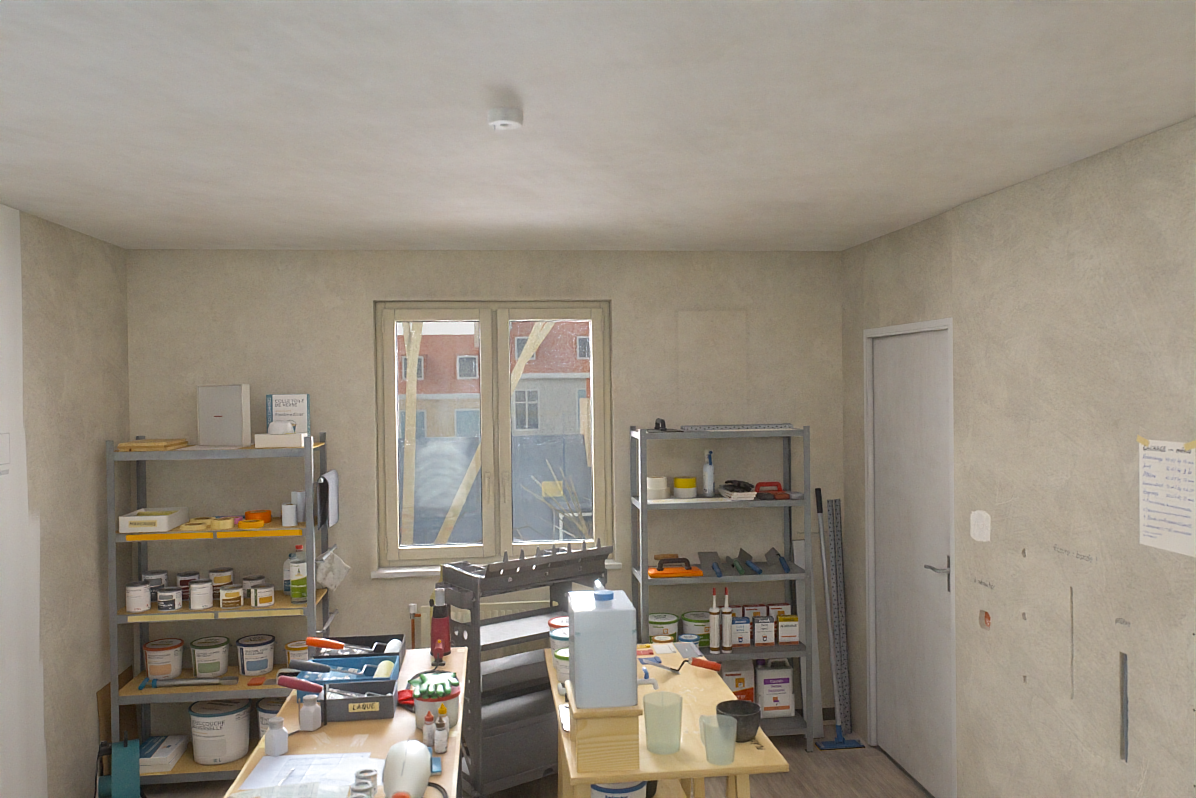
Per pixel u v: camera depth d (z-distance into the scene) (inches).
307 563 164.19
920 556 160.55
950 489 147.33
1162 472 99.48
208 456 162.16
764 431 176.73
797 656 177.92
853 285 185.39
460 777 139.92
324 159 107.55
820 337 191.35
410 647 182.34
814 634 188.03
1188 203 95.28
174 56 73.27
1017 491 126.99
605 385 189.66
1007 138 102.21
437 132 96.60
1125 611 105.68
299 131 95.50
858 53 74.70
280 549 179.29
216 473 177.77
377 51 72.78
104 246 165.56
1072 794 115.88
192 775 162.38
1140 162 102.18
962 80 81.89
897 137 101.15
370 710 112.16
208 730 164.88
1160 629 100.18
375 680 119.27
